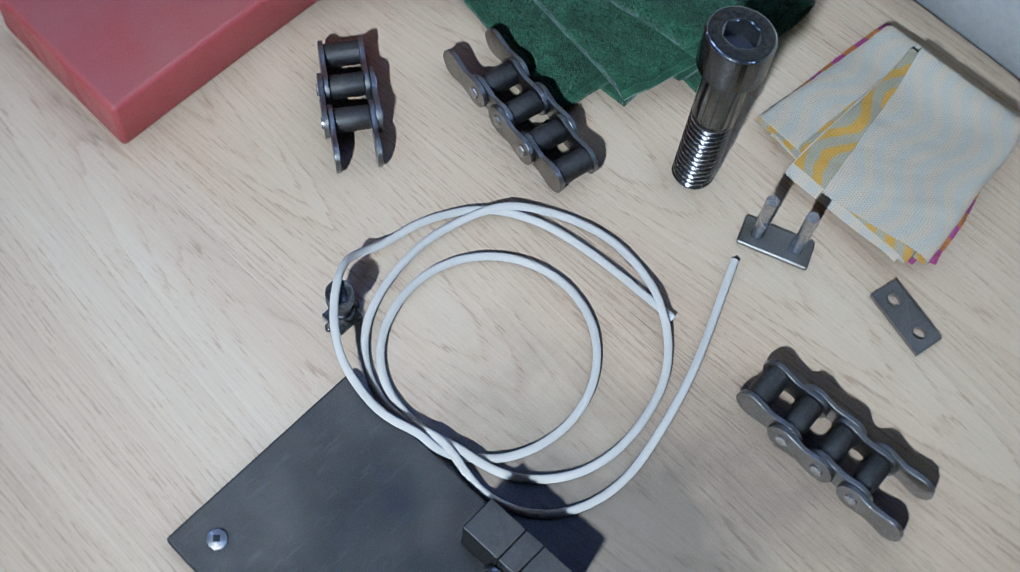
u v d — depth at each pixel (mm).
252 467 637
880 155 756
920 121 772
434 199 735
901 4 843
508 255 715
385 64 781
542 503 650
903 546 652
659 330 705
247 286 698
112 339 676
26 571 608
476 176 745
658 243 733
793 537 651
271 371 675
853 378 700
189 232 712
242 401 665
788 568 642
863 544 651
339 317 680
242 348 680
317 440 647
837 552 648
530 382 684
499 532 600
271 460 640
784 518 656
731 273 721
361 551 620
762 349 704
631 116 776
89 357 669
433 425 667
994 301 732
